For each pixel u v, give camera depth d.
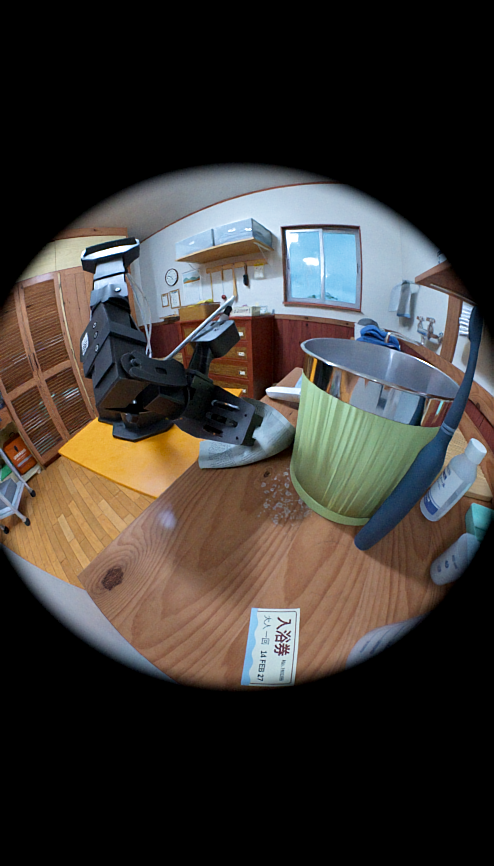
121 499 1.177
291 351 1.766
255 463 0.289
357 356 0.239
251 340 1.430
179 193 0.808
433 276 0.182
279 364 1.908
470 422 0.251
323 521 0.200
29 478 1.240
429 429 0.101
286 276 1.410
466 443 0.241
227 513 0.221
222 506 0.230
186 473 0.278
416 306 0.671
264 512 0.220
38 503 1.020
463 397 0.060
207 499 0.239
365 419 0.124
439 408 0.090
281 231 1.102
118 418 0.493
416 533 0.154
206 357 0.203
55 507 1.029
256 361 1.617
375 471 0.137
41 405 1.239
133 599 0.125
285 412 0.404
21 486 0.914
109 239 1.120
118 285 0.159
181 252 1.633
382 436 0.120
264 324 1.559
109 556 0.162
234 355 1.610
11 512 0.690
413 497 0.100
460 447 0.236
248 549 0.182
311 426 0.179
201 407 0.218
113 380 0.123
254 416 0.195
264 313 1.493
